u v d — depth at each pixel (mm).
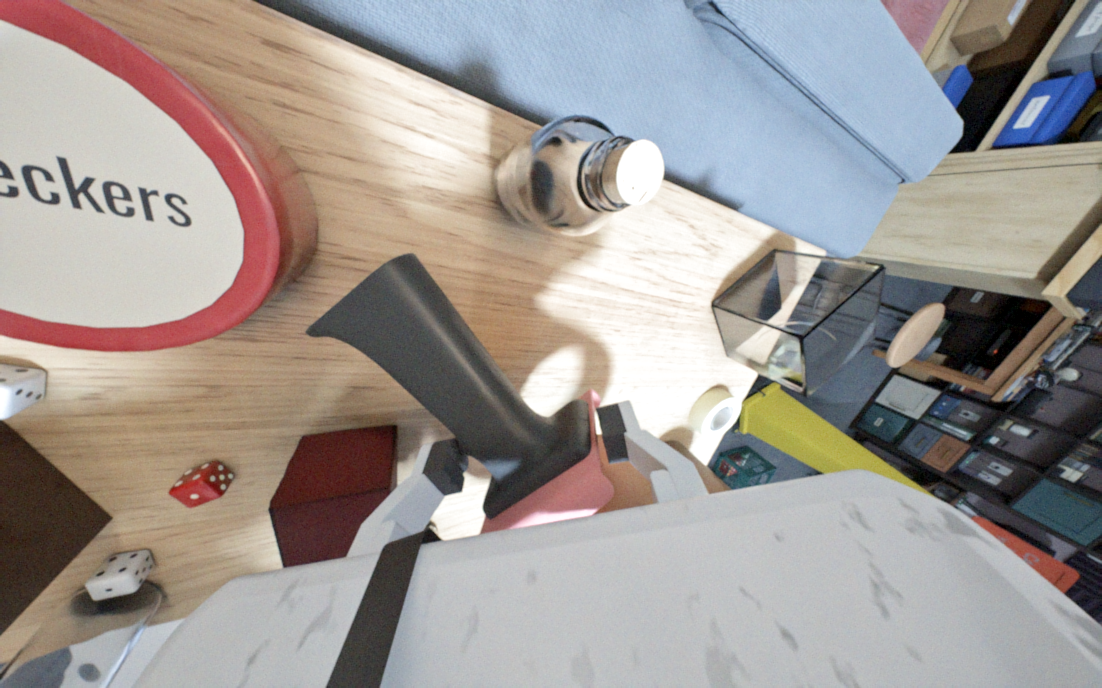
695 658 52
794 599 55
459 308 177
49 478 134
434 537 92
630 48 256
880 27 290
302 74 114
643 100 278
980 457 2823
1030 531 2579
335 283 147
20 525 123
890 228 1308
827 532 61
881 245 1330
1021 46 1218
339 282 148
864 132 364
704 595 59
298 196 115
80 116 71
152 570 174
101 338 89
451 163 144
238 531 184
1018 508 2414
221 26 102
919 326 1272
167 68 74
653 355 260
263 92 112
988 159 1093
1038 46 1215
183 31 100
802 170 392
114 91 72
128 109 73
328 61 115
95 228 80
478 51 220
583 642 58
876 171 442
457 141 142
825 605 53
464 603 68
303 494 140
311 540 147
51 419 129
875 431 3175
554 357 220
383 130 130
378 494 151
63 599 162
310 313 149
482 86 235
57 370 123
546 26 228
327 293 148
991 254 1075
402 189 141
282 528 138
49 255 79
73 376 126
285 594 81
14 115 68
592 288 206
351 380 171
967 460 2691
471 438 122
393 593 72
